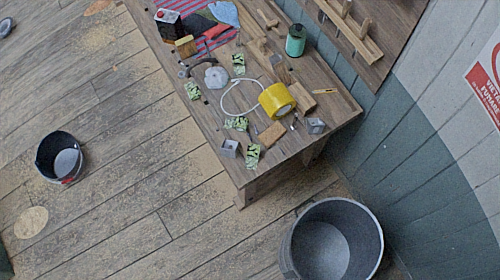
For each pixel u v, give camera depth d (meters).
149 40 1.906
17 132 2.664
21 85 2.808
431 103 1.323
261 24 1.989
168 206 2.488
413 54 1.279
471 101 1.100
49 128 2.674
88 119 2.697
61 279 2.297
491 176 1.142
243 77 1.830
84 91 2.776
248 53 1.875
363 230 2.034
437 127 1.355
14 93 2.784
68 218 2.448
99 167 2.575
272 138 1.699
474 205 1.313
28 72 2.849
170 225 2.446
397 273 2.323
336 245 2.387
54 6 3.088
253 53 1.823
